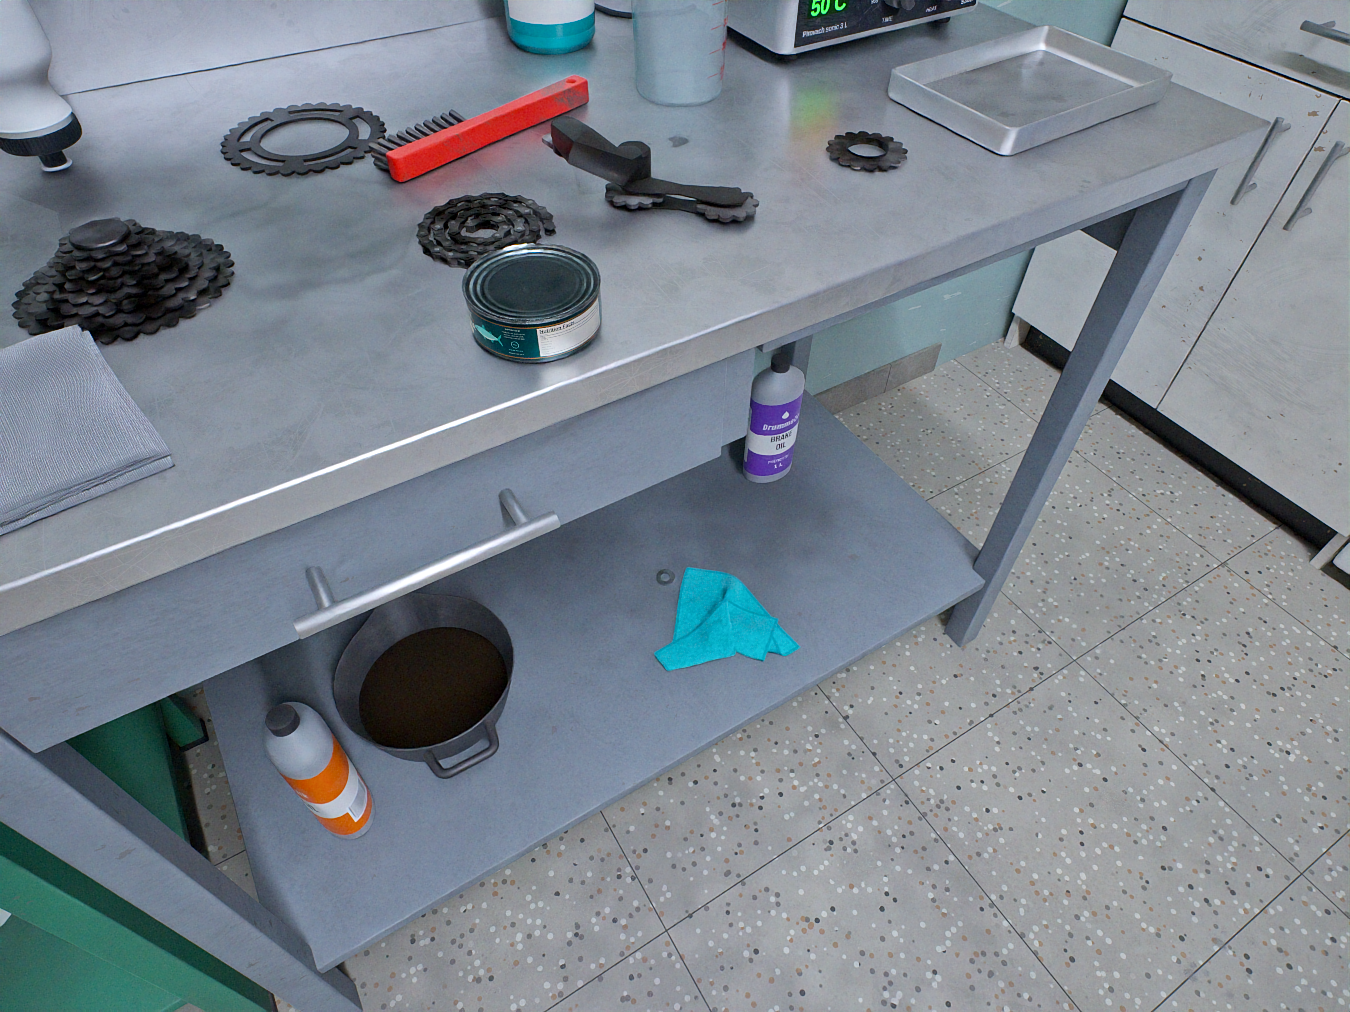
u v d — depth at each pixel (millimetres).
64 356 489
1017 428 1775
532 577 1270
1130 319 915
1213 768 1272
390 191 650
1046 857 1180
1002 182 675
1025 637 1424
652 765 1073
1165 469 1699
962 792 1240
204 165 673
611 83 793
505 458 540
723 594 1248
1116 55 800
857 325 1643
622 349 523
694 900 1134
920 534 1339
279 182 657
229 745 1083
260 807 1030
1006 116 747
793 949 1095
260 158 682
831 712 1324
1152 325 1601
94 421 460
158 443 456
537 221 609
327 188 652
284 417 476
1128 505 1631
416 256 590
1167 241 841
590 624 1215
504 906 1125
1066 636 1426
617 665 1170
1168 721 1323
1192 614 1461
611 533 1330
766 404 1275
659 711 1123
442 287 565
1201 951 1103
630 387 533
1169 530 1590
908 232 621
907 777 1254
